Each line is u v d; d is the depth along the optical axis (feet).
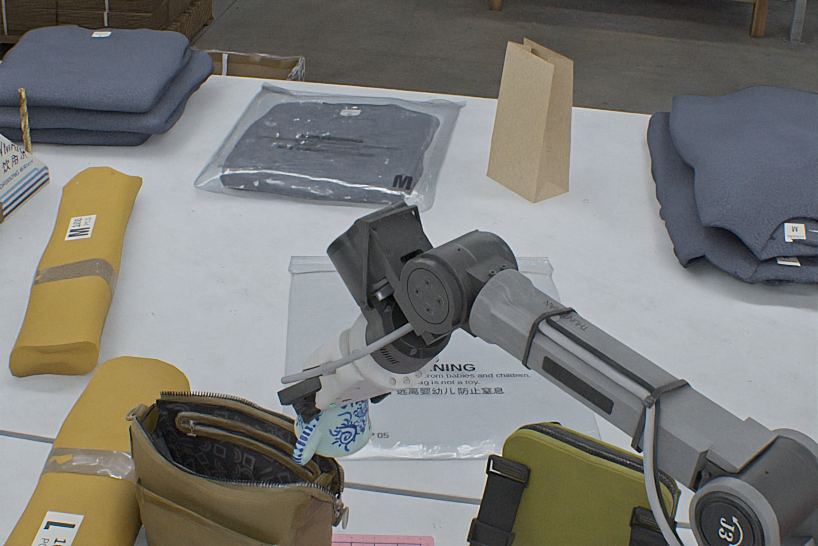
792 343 5.472
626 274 5.978
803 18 18.069
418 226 3.058
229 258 5.993
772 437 2.428
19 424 4.770
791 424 4.931
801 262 5.852
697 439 2.415
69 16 15.839
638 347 5.413
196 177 6.771
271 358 5.252
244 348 5.311
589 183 6.861
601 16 18.905
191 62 7.616
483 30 18.054
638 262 6.087
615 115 7.752
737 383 5.184
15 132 7.054
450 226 6.355
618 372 2.518
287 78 9.625
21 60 7.243
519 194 6.693
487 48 17.360
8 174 6.211
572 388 2.621
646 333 5.515
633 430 2.524
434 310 2.828
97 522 3.915
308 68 16.433
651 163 7.063
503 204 6.595
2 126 6.939
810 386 5.174
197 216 6.367
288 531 3.716
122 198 6.128
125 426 4.378
